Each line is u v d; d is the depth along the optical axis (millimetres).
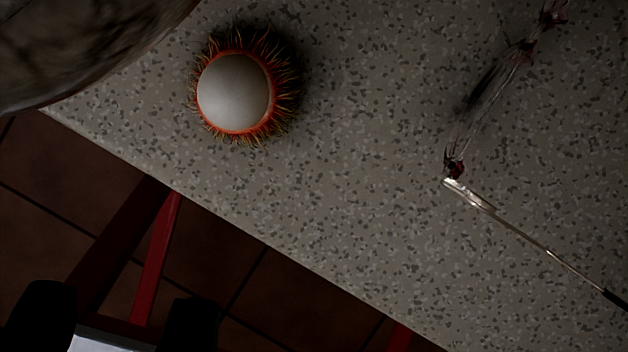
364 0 431
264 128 427
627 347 469
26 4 213
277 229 460
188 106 447
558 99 439
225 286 1444
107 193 1413
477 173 449
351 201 455
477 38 433
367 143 448
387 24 433
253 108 408
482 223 456
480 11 430
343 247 461
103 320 700
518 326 468
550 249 458
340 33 435
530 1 428
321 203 456
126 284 1449
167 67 442
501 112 442
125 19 239
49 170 1408
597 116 440
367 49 437
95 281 753
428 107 442
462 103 441
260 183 455
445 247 459
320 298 1443
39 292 238
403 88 441
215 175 455
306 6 433
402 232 458
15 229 1434
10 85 241
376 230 459
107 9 233
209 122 427
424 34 434
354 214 457
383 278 465
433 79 439
